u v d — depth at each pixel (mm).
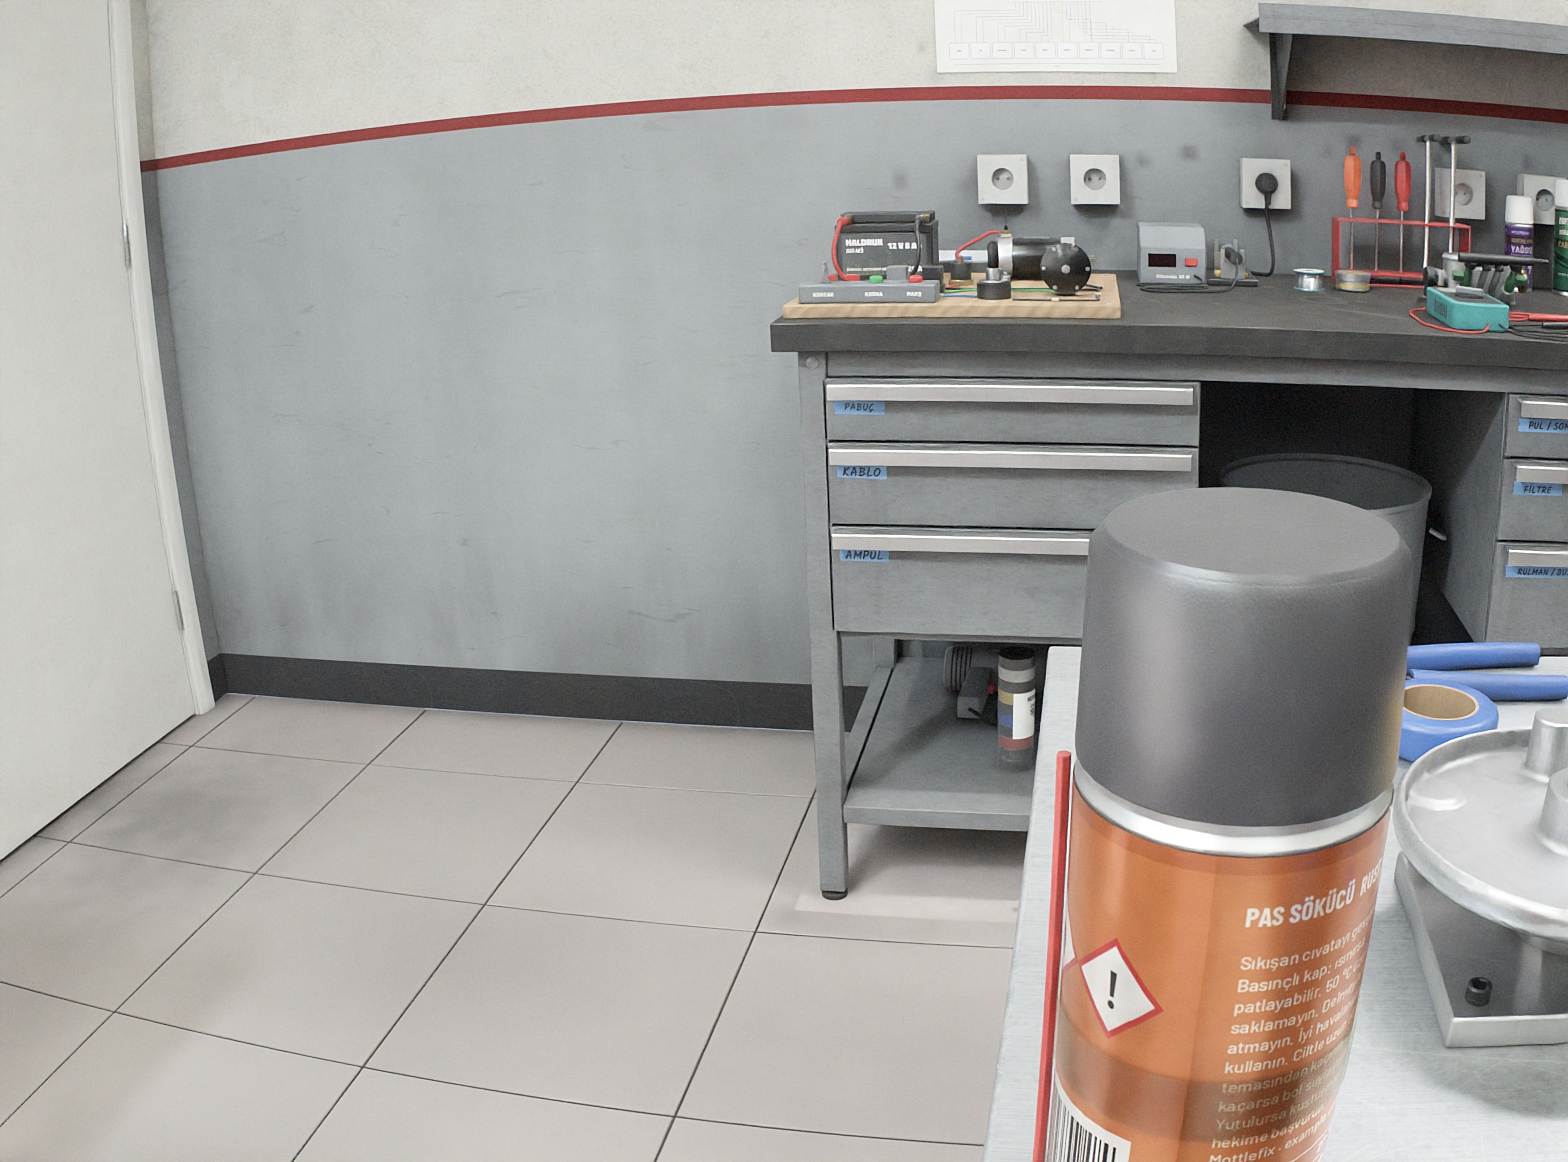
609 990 1971
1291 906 239
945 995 1922
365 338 2741
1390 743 240
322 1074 1773
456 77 2530
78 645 2565
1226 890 239
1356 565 227
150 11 2613
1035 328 1813
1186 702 234
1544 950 412
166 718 2864
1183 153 2298
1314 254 2300
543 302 2637
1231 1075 251
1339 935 245
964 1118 1661
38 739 2438
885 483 1956
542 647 2872
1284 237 2304
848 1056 1801
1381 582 227
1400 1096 372
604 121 2500
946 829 2386
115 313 2638
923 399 1880
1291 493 271
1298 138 2243
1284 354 1749
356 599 2937
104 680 2649
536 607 2845
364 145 2612
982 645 2665
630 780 2624
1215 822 236
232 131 2661
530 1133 1664
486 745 2794
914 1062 1779
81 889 2239
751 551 2706
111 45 2518
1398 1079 380
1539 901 380
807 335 1883
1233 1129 255
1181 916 244
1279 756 230
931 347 1851
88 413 2574
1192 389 1796
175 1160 1580
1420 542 1957
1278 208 2248
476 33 2494
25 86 2281
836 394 1904
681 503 2706
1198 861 240
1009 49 2305
